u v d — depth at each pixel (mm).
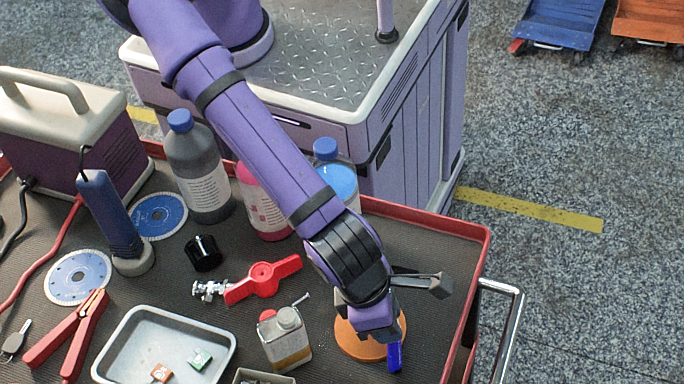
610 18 2938
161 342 1124
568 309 2073
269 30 1424
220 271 1209
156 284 1201
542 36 2738
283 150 808
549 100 2650
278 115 1376
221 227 1272
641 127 2525
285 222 1211
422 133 1812
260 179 814
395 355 1018
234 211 1294
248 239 1249
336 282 811
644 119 2549
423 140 1841
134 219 1297
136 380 1085
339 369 1074
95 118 1187
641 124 2534
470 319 1362
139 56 1459
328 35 1459
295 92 1351
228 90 805
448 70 1829
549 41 2716
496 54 2846
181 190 1221
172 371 1090
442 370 1061
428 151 1922
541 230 2264
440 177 2135
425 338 1097
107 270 1225
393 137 1516
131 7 839
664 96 2617
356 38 1445
